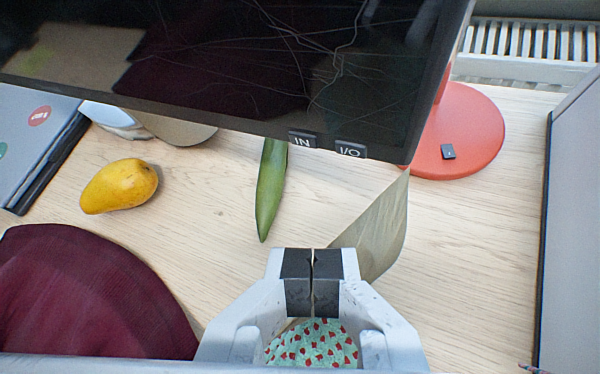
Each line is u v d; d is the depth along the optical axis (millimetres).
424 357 59
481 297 276
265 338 82
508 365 250
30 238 407
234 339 65
